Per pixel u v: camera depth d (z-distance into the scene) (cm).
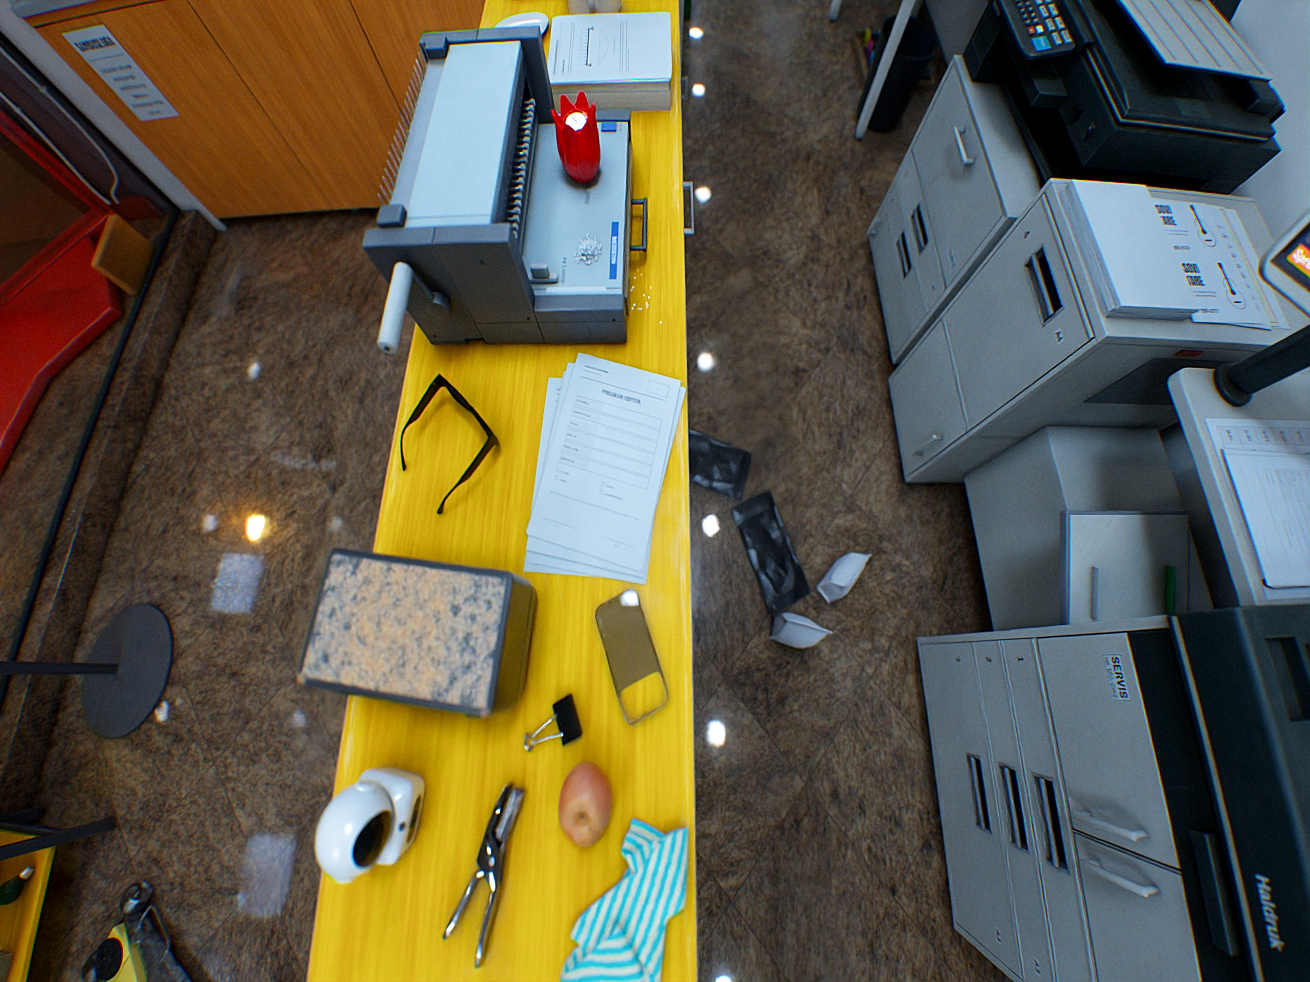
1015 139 118.9
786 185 207.1
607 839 56.3
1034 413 110.3
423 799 57.6
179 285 187.6
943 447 134.7
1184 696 64.5
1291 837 49.3
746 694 144.3
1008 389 108.1
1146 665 70.7
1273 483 70.3
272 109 157.9
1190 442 75.6
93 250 181.4
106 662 145.1
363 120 163.8
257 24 134.1
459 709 48.3
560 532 67.4
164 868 129.7
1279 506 69.1
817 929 125.6
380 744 59.5
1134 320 83.1
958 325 127.0
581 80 89.0
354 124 164.9
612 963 50.9
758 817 134.2
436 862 55.5
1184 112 87.2
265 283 195.1
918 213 154.3
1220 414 74.9
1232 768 56.4
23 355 165.9
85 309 171.7
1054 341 94.3
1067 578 92.4
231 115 158.5
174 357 184.7
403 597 51.9
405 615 51.3
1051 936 87.2
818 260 194.2
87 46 132.8
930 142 143.2
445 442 72.3
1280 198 94.7
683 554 66.7
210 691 145.2
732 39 239.3
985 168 118.2
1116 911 73.8
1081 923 80.6
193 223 192.9
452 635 50.6
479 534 67.9
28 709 134.0
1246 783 54.6
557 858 55.7
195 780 137.2
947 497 162.6
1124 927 72.1
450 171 61.6
